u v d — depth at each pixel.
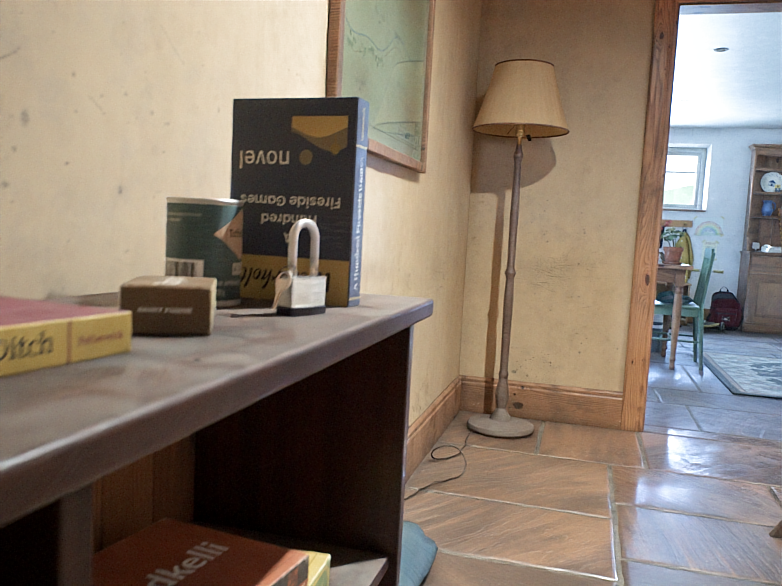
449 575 1.848
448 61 2.757
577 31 3.302
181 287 0.553
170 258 0.759
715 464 2.907
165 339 0.538
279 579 0.717
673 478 2.708
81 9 0.802
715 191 7.977
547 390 3.441
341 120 0.806
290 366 0.509
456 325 3.389
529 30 3.359
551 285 3.416
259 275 0.855
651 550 2.063
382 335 0.740
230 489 1.046
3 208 0.716
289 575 0.735
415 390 2.626
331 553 0.980
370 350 0.972
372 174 1.912
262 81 1.247
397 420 0.968
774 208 7.729
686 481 2.682
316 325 0.656
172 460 0.997
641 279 3.283
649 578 1.890
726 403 4.054
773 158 7.763
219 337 0.560
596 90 3.298
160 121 0.964
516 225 3.162
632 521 2.269
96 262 0.859
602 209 3.328
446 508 2.295
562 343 3.422
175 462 1.005
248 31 1.184
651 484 2.628
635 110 3.258
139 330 0.549
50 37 0.760
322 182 0.819
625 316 3.334
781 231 2.144
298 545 0.999
